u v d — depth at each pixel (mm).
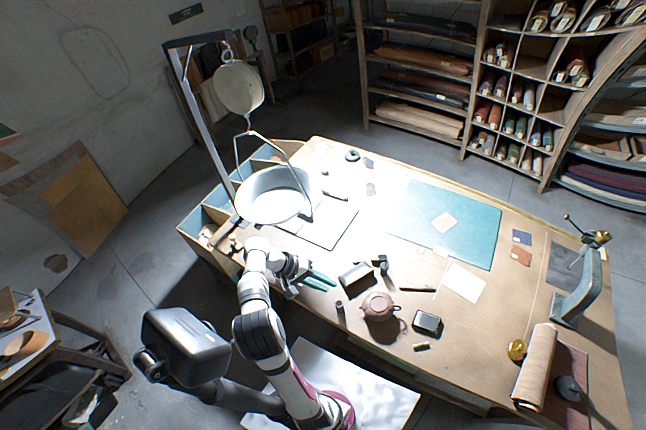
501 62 1684
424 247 1102
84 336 1909
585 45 1626
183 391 293
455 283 988
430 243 1107
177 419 1478
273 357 399
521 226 1085
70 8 1713
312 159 1511
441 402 1407
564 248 976
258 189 1048
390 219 1205
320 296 1038
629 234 1810
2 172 1736
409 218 1195
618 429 610
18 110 1690
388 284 1030
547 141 1894
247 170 1894
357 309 989
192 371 243
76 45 1794
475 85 1952
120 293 2164
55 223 2090
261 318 394
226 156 3118
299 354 928
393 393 804
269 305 459
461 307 930
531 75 1601
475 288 961
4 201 1795
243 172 1870
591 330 758
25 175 1827
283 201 1020
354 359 1669
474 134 2489
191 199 2763
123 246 2515
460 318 906
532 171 2197
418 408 1413
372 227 1194
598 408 636
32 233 1996
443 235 1121
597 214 1977
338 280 1068
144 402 1550
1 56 1579
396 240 1140
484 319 885
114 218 2690
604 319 771
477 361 800
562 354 733
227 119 3354
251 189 1031
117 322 1980
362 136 2995
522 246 1027
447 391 1254
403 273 1048
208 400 347
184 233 1502
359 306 965
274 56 3805
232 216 1338
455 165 2569
